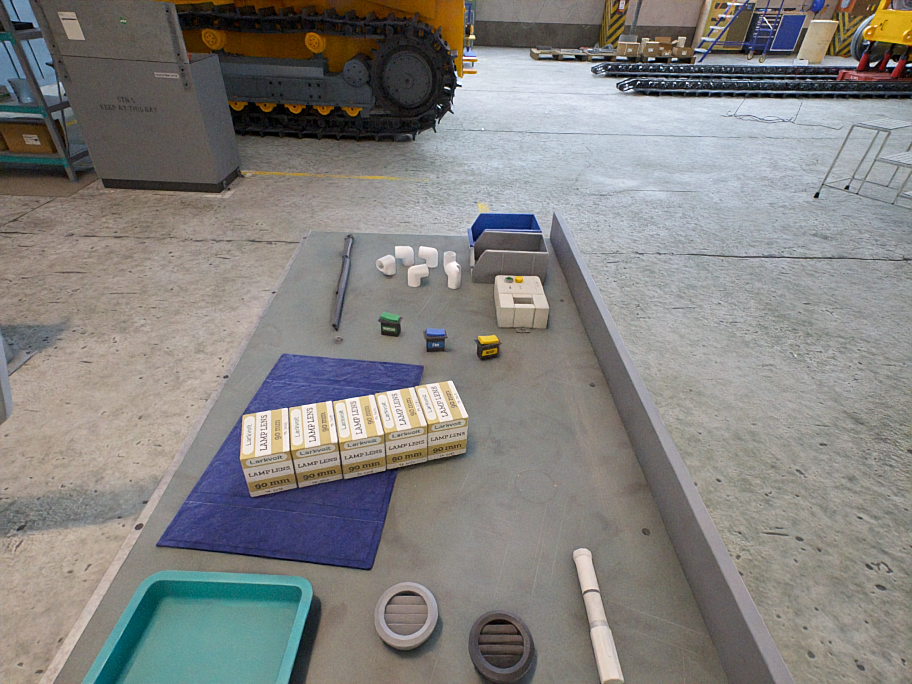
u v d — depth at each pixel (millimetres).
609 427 830
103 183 4081
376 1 5282
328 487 707
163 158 3961
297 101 5383
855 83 8640
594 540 660
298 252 1312
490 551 641
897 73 9080
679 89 8597
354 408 730
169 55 3570
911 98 8626
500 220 1367
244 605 574
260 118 5751
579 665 540
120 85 3676
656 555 647
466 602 588
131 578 601
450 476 736
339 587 598
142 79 3654
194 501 683
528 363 963
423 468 746
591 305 1026
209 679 516
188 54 3663
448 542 649
